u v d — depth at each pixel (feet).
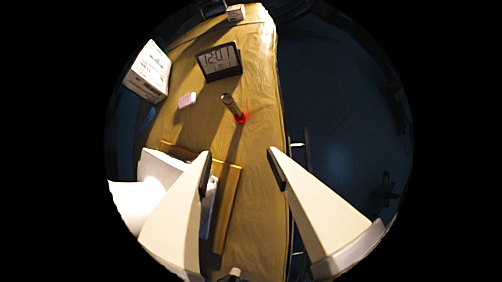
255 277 0.537
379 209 2.675
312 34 4.130
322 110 3.528
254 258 0.579
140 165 0.442
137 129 0.831
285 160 0.227
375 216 2.475
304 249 0.810
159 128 0.787
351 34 4.113
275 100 0.742
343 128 3.379
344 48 3.878
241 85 0.762
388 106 3.242
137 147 0.797
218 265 0.579
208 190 0.555
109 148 4.739
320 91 3.626
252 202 0.648
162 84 0.752
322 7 1.575
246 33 0.861
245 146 0.698
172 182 0.409
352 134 3.317
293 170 0.199
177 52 0.941
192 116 0.763
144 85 0.561
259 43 0.816
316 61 3.828
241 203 0.652
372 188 2.929
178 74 0.860
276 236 0.601
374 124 3.255
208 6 1.195
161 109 0.816
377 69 3.556
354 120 3.372
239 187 0.666
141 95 0.621
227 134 0.719
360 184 3.039
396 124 3.065
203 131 0.736
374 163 3.062
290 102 3.657
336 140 3.352
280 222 0.619
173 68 0.890
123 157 4.244
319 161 3.320
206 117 0.749
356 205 2.934
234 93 0.756
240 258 0.586
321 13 2.026
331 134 3.395
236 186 0.632
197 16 1.191
